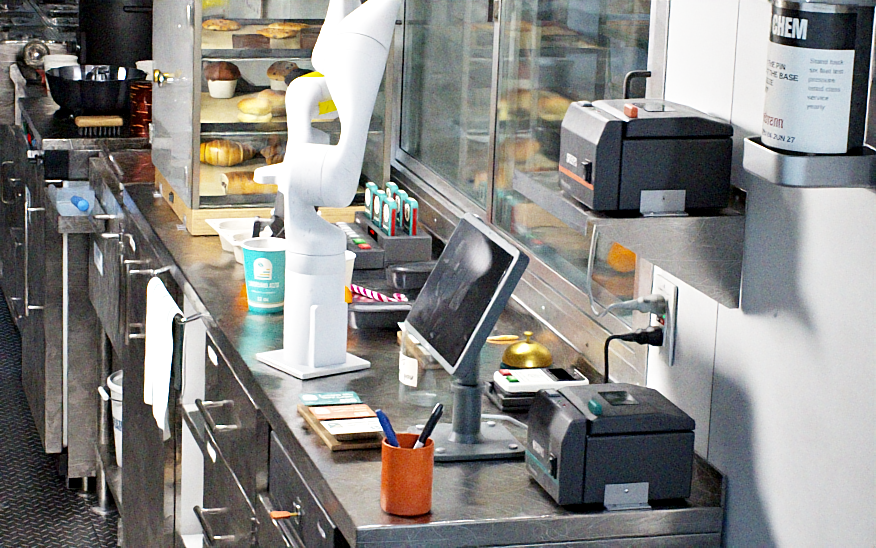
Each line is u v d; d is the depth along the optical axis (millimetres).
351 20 3494
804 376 2701
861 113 2455
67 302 5474
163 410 4002
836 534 2627
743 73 2852
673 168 2833
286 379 3413
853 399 2576
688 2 3023
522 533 2862
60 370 5492
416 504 2843
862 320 2548
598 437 2888
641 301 3104
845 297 2589
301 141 3771
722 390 2944
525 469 3045
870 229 2524
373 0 3523
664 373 3142
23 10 7336
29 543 5285
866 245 2534
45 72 5745
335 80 3459
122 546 4918
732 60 2885
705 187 2851
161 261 4286
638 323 3224
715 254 2853
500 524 2851
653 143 2818
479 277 3034
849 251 2576
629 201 2827
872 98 2502
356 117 3427
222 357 3670
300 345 3448
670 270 2841
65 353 5498
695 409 3036
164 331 3958
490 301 2969
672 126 2819
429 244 4142
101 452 5416
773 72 2457
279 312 3795
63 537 5332
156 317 4040
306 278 3422
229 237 4118
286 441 3194
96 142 5381
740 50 2860
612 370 3334
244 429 3501
